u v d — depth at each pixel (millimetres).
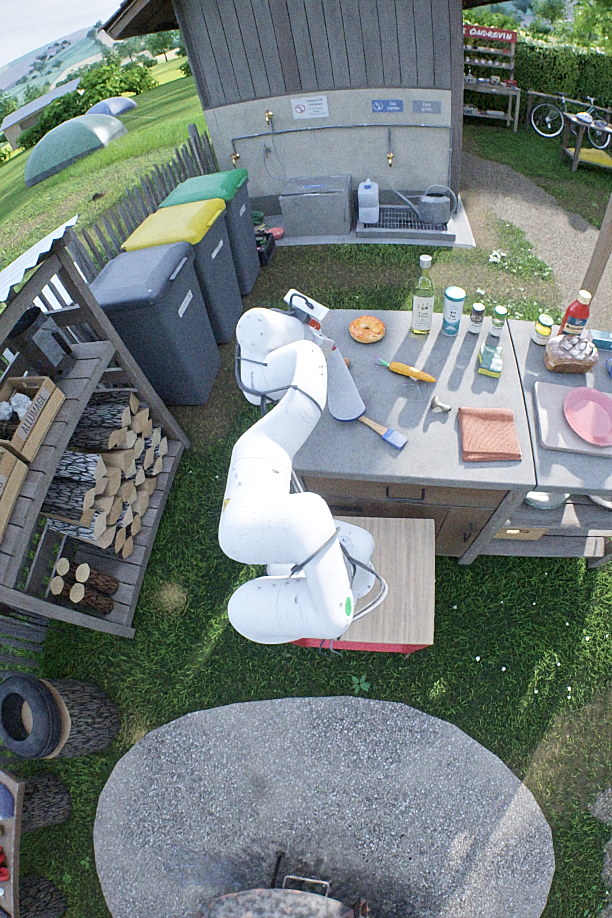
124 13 1479
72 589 1452
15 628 1462
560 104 4420
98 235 1847
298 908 657
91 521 1477
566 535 1446
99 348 1406
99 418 1661
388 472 961
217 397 2320
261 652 1560
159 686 1517
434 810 1101
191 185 2183
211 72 2205
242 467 506
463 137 4558
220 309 2291
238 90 2363
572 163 3691
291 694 1451
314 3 1631
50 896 816
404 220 3112
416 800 1138
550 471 893
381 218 3061
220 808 1200
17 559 1019
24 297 967
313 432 1052
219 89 2350
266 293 2781
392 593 982
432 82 2093
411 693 1387
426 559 1014
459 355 1122
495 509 1121
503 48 3943
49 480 1169
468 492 1036
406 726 1315
